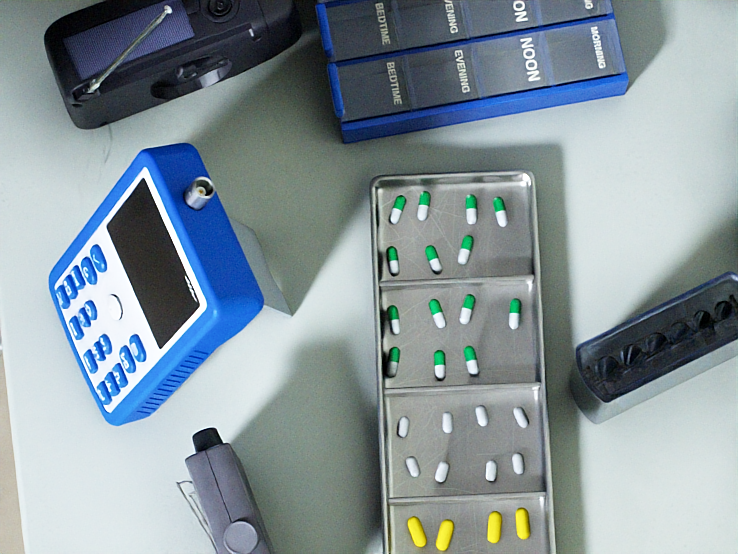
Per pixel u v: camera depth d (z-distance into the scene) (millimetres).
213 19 1031
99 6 1037
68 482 1043
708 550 1031
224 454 984
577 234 1067
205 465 983
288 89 1086
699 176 1073
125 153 1079
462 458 1039
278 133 1081
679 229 1067
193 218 936
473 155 1077
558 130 1079
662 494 1038
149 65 1034
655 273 1062
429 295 1057
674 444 1043
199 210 940
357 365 1054
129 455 1045
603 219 1069
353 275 1064
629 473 1040
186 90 1081
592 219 1069
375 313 1043
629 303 1059
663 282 1061
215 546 1035
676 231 1067
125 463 1044
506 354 1050
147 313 975
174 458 1045
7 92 1087
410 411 1044
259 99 1085
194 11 1031
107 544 1036
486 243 1062
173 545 1035
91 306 1015
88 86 1025
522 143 1078
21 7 1097
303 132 1080
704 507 1036
